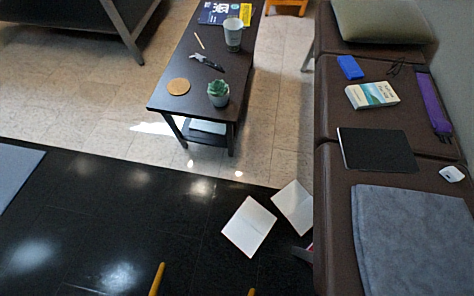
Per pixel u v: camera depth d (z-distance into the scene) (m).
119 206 0.965
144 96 1.295
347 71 0.759
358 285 0.453
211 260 0.858
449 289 0.410
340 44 0.859
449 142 0.630
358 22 0.782
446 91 0.735
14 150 1.096
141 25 1.330
